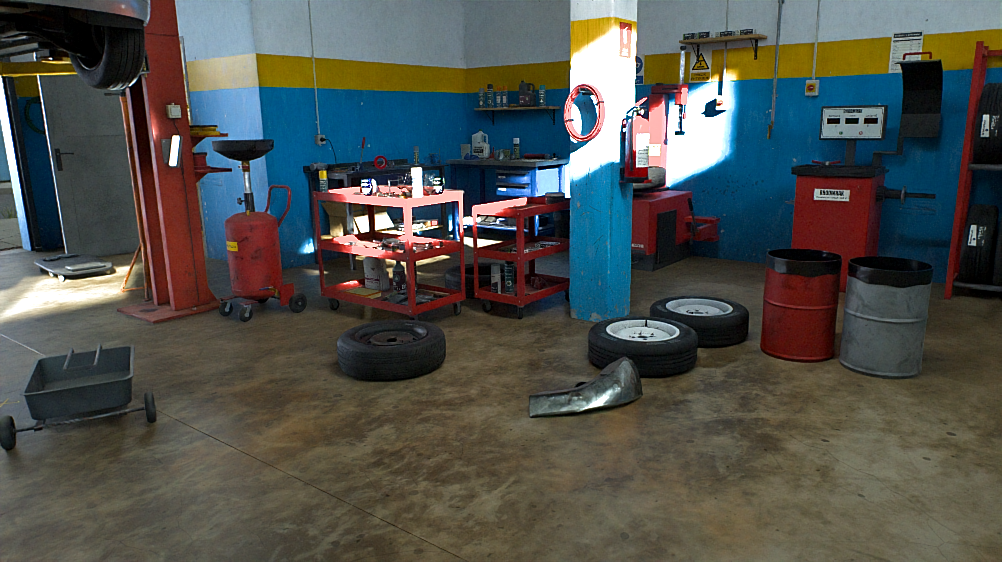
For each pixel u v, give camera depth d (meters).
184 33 6.420
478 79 7.794
